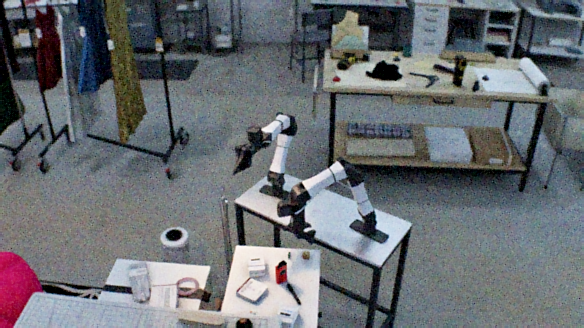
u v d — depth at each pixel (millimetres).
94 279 3253
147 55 6786
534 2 6501
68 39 3876
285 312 1993
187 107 5410
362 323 2973
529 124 5109
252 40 7147
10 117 4432
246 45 7045
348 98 5583
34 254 3436
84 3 3657
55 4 6325
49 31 3938
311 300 2113
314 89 3855
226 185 4191
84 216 3823
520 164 4009
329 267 3385
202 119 5174
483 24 6328
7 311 2177
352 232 2459
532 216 3808
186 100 5557
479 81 3796
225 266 3391
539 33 6730
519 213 3845
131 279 2390
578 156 4568
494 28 6527
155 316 1839
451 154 3988
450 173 4333
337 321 2989
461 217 3819
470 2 6227
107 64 4108
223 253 3500
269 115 5240
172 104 5477
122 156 4575
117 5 3790
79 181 4230
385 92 3650
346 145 4160
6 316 2164
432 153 3999
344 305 3097
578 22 6576
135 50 6553
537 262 3368
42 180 4238
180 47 6707
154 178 4274
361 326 2953
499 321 2941
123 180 4247
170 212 3883
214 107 5404
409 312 3036
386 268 3370
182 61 6547
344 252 2365
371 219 2366
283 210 2170
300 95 5645
